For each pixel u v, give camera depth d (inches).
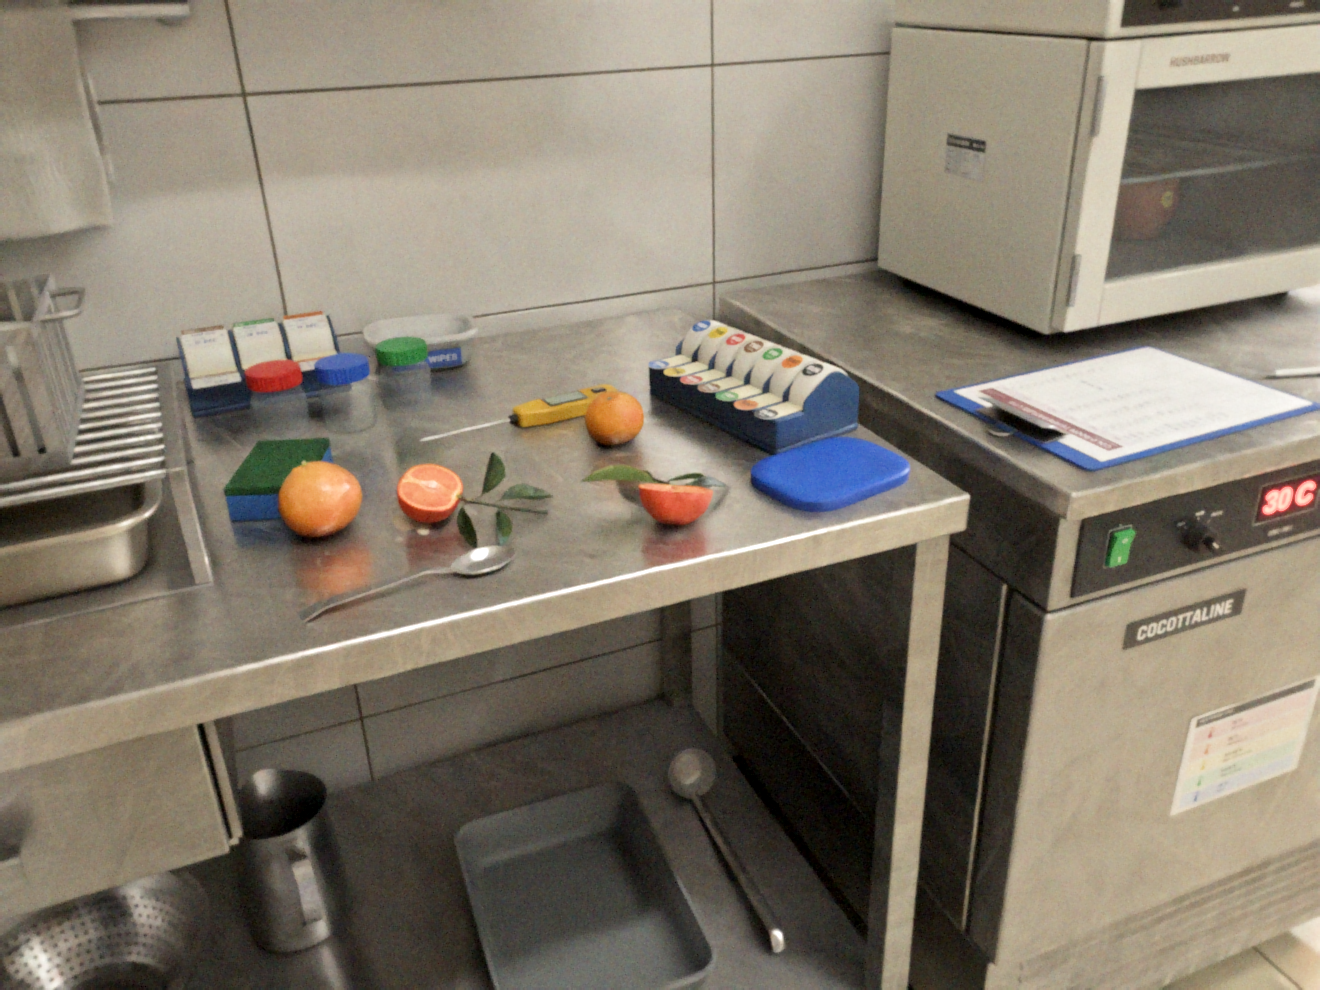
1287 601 46.40
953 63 53.91
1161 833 49.73
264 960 54.58
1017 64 49.85
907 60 57.24
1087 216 48.15
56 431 33.39
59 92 44.38
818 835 63.93
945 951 52.70
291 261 53.29
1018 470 40.28
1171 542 41.62
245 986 53.25
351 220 53.64
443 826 62.60
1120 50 45.36
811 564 38.07
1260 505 42.85
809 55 59.76
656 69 56.79
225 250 51.93
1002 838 46.27
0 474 33.23
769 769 68.99
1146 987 55.76
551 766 66.99
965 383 47.86
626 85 56.40
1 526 38.99
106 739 30.32
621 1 54.66
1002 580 42.96
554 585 34.72
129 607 34.22
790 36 58.90
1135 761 46.66
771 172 61.62
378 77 51.61
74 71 44.22
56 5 43.27
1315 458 42.45
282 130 50.87
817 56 59.97
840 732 58.58
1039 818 45.54
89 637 32.74
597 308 60.67
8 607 34.21
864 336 54.15
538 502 40.12
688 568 36.00
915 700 43.68
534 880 58.58
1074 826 46.78
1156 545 41.34
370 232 54.22
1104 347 51.66
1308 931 64.29
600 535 37.68
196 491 41.46
